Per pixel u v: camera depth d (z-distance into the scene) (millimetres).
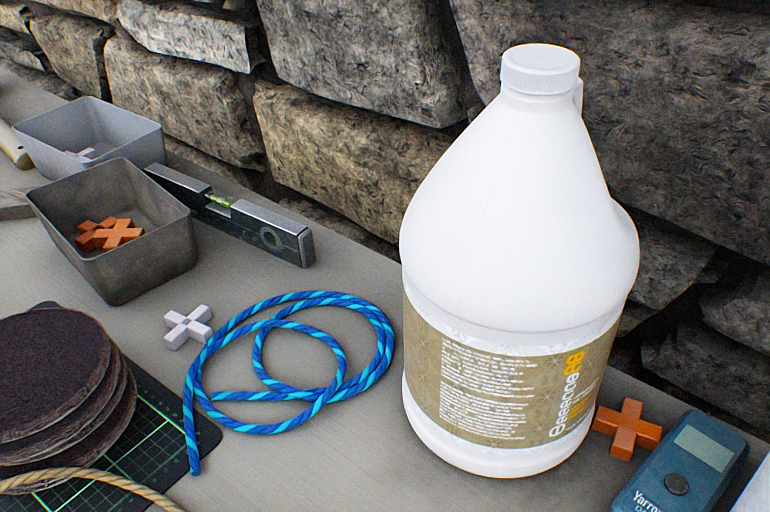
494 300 341
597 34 500
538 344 357
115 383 465
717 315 559
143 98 999
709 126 473
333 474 464
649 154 521
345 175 783
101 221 708
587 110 537
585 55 515
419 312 391
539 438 422
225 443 486
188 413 496
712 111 464
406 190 724
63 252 652
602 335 377
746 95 441
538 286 335
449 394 410
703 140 482
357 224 880
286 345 565
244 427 488
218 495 452
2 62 1336
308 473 465
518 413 400
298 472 465
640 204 553
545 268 333
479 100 641
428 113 645
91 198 690
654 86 487
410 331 420
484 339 362
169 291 624
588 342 370
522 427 410
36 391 438
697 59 453
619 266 351
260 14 724
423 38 621
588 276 339
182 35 849
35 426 419
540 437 421
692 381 607
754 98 438
